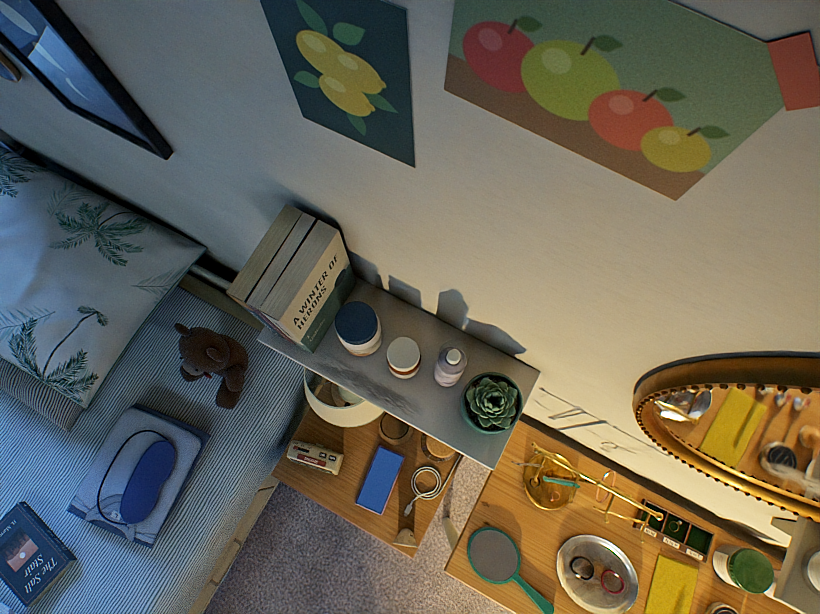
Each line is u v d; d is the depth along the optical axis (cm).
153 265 121.1
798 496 64.1
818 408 40.6
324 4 29.0
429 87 31.1
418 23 26.9
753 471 64.2
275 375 133.9
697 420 57.6
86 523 124.4
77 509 121.7
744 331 37.9
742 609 103.1
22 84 78.3
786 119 21.4
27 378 122.2
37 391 122.0
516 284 51.5
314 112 40.6
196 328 114.8
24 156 134.3
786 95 20.4
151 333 137.3
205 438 125.8
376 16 27.8
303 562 174.3
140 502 119.1
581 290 45.4
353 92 35.4
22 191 120.3
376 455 126.8
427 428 73.9
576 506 108.5
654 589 103.9
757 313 35.0
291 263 59.8
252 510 160.8
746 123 22.4
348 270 72.5
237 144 55.6
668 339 45.4
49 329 110.8
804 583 71.0
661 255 34.6
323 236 60.7
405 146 38.3
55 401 123.0
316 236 60.7
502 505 108.6
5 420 130.6
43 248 114.2
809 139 21.7
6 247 114.2
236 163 61.3
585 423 92.6
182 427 126.2
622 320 46.6
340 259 66.8
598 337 53.1
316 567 173.8
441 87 30.5
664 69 22.0
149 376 133.5
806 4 17.4
